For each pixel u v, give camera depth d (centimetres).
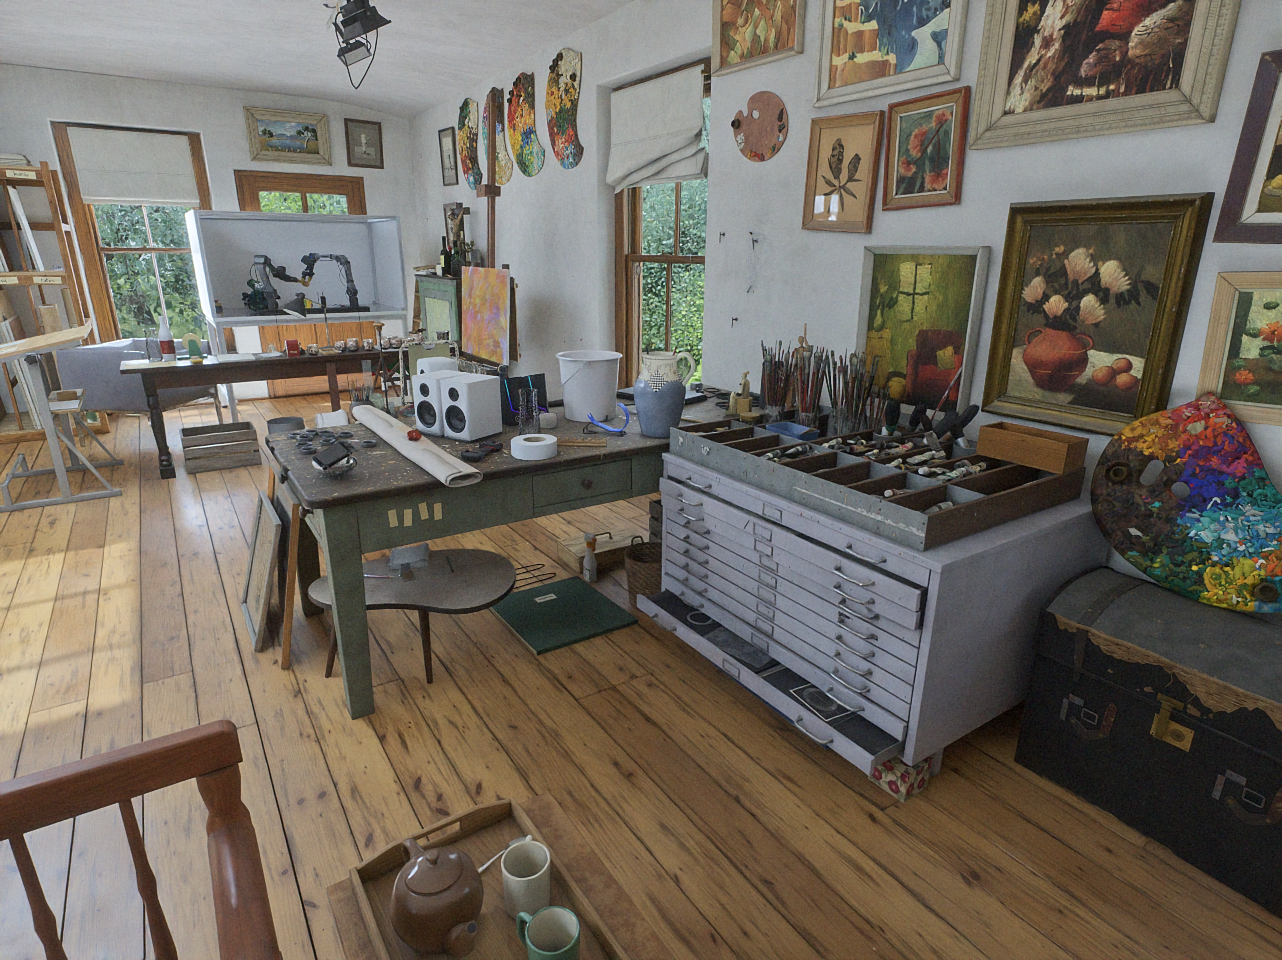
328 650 271.2
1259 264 189.2
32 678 252.1
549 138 485.7
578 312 494.6
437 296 616.8
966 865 178.9
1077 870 177.8
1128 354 215.6
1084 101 214.3
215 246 638.7
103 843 183.1
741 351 363.2
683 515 253.2
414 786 203.4
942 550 183.5
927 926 162.7
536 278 539.0
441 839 128.4
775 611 230.2
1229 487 192.1
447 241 673.7
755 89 325.5
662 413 269.3
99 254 622.1
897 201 272.8
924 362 273.7
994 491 220.0
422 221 729.9
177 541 369.2
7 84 553.0
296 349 490.9
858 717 208.9
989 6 229.0
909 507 197.2
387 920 114.7
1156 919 165.0
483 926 113.9
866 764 189.3
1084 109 213.8
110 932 159.5
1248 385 194.1
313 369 498.7
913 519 182.7
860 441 248.1
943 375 268.1
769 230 333.0
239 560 347.7
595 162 445.3
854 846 184.4
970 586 186.1
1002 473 219.8
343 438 270.8
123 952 155.1
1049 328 233.2
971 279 251.9
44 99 566.5
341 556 215.3
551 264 515.6
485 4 402.6
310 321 608.4
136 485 453.8
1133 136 207.7
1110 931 161.9
